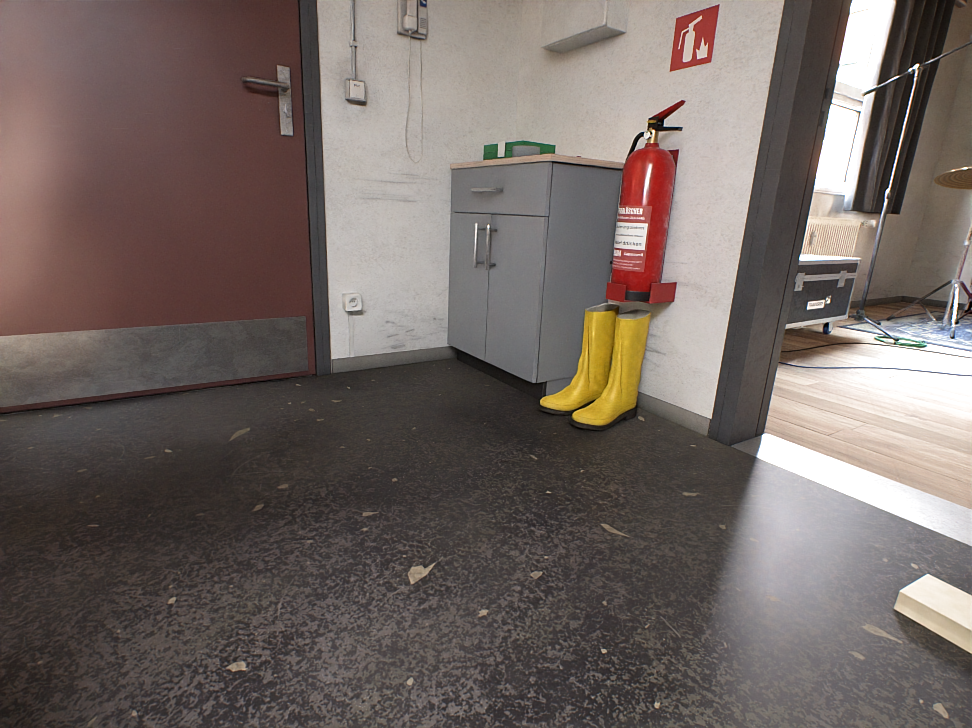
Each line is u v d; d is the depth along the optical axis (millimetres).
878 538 1194
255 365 2009
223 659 804
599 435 1690
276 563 1023
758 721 742
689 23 1606
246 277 1914
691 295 1712
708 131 1597
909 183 4627
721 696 778
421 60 2065
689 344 1740
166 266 1772
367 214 2105
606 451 1577
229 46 1711
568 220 1812
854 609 968
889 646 886
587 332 1851
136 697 736
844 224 3961
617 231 1712
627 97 1834
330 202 2016
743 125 1506
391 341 2305
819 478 1462
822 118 1499
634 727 725
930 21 3670
